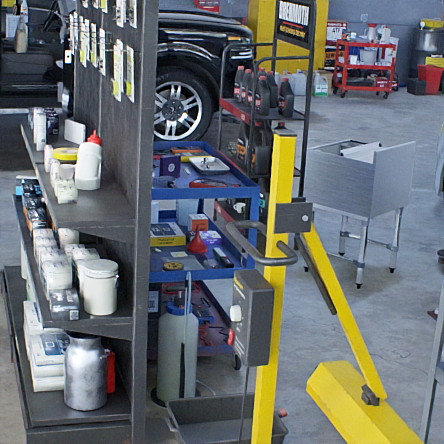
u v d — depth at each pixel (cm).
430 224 656.7
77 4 450.2
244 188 385.8
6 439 344.4
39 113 413.8
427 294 520.7
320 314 484.1
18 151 803.0
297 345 444.9
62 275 336.3
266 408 246.8
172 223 451.9
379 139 943.4
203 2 1189.6
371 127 1005.1
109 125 373.7
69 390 337.5
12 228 593.6
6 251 550.2
